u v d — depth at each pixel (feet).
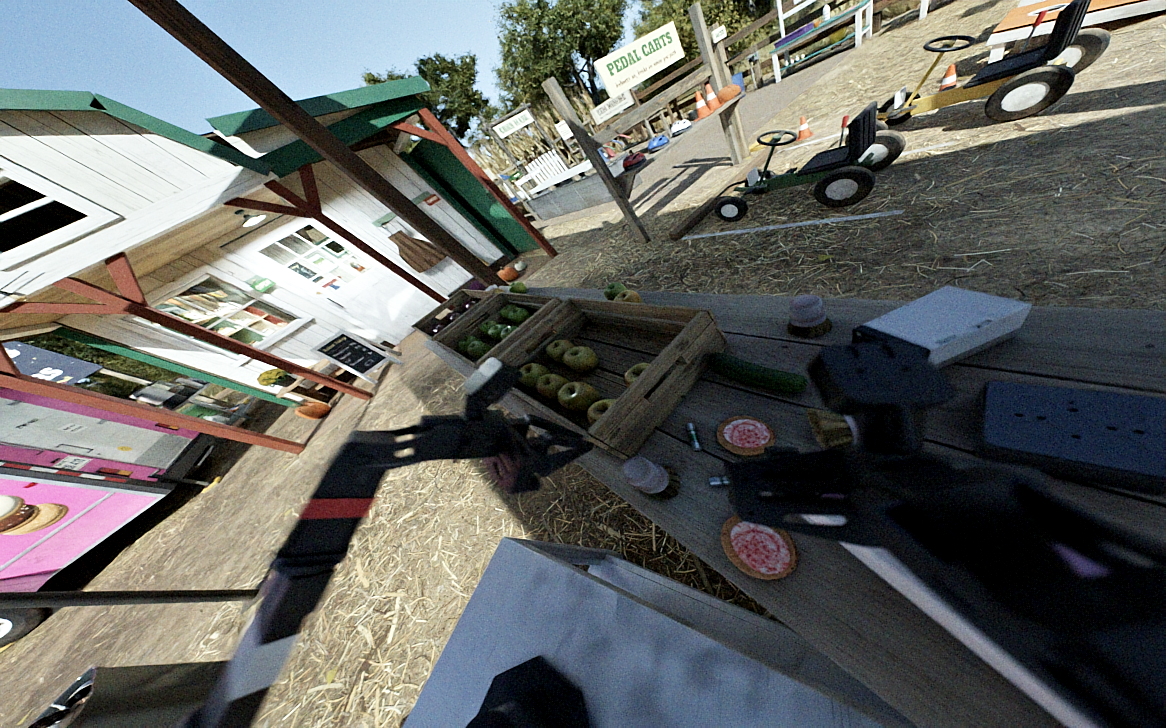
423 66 98.589
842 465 0.575
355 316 12.984
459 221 14.223
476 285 12.411
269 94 3.891
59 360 15.878
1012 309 1.108
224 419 15.797
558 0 42.515
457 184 13.469
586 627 1.583
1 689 7.116
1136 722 0.209
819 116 10.905
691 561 2.903
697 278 6.588
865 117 5.241
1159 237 3.132
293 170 7.923
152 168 6.647
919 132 6.892
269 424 14.043
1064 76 4.946
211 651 4.920
